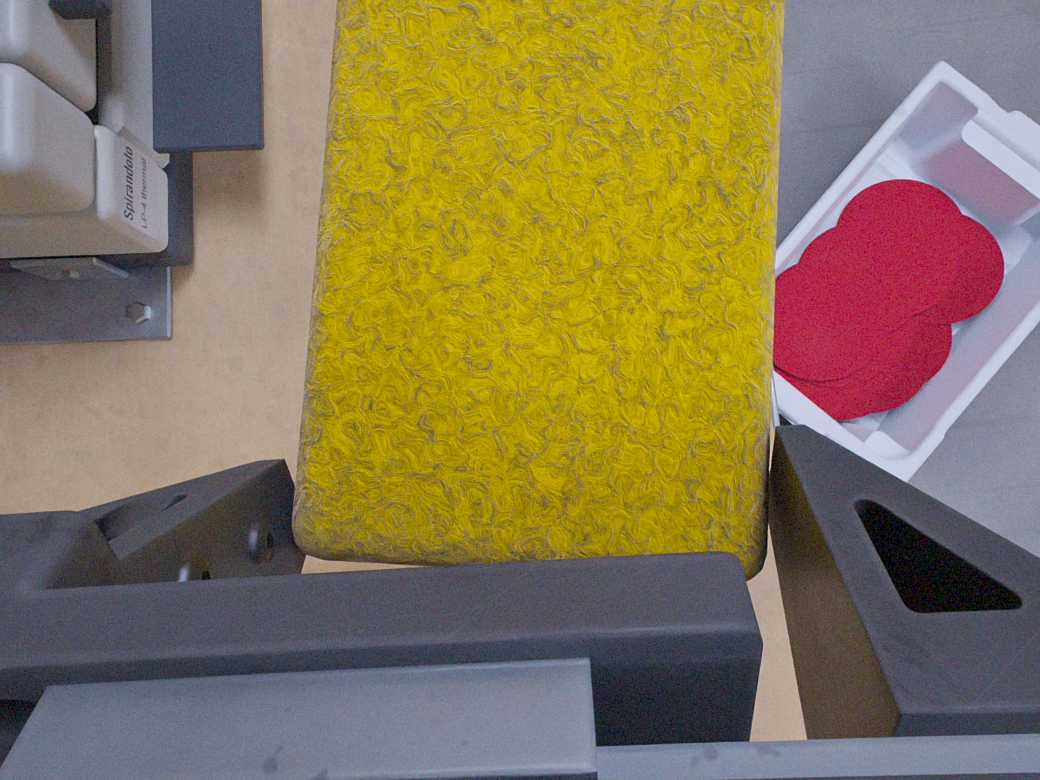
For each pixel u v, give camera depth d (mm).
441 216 112
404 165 112
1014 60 1307
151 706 54
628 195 112
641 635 52
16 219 313
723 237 112
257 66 351
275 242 396
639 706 58
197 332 393
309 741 51
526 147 113
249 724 53
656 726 59
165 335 389
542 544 107
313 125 400
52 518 68
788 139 1308
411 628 54
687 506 108
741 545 108
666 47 115
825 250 1275
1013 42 1310
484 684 53
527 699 52
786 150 1307
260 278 394
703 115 114
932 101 1197
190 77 351
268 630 56
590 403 109
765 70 115
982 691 73
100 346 394
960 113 1178
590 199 112
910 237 1257
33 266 363
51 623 58
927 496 95
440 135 113
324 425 108
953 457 1260
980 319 1238
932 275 1239
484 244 111
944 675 75
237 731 52
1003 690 73
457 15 115
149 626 57
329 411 109
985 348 1160
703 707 58
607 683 56
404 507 107
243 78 351
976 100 1144
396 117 113
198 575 84
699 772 52
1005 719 72
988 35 1312
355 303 110
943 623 79
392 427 109
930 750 52
